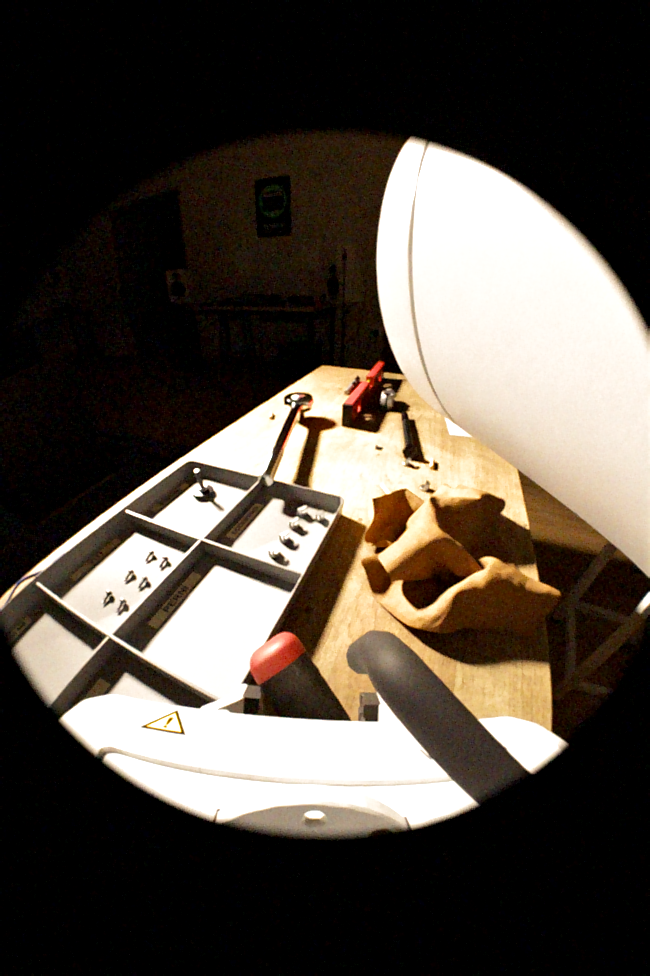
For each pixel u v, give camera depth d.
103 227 3.594
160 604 0.321
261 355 3.889
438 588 0.343
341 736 0.112
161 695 0.245
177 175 2.928
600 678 0.870
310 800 0.064
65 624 0.291
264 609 0.320
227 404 2.820
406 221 0.052
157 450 2.109
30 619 0.289
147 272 4.295
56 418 1.483
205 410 2.704
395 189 0.054
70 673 0.250
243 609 0.320
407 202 0.050
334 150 2.394
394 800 0.080
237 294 3.552
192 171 2.863
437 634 0.300
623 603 1.105
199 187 2.963
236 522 0.429
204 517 0.437
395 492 0.429
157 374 3.690
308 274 3.155
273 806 0.063
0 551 1.271
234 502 0.465
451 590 0.290
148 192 3.138
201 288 3.665
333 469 0.548
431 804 0.077
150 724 0.105
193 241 3.356
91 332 4.565
